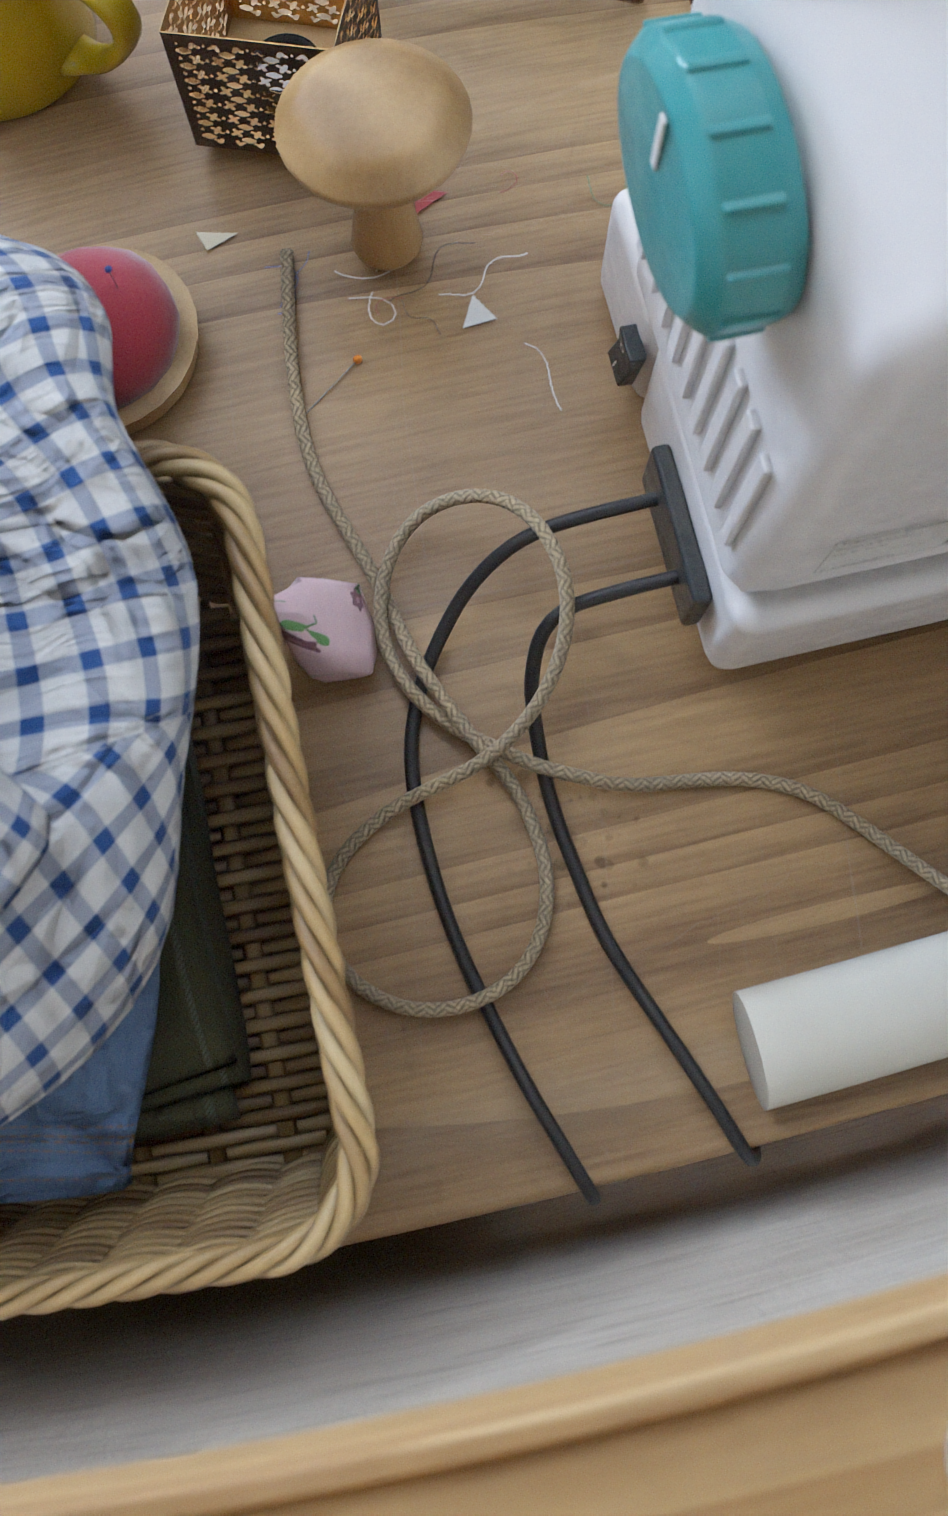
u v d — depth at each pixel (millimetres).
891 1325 193
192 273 579
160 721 409
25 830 369
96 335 422
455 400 571
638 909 545
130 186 585
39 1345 623
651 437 542
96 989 405
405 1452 191
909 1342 192
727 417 417
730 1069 537
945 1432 196
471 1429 192
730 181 299
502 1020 540
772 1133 534
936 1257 431
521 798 541
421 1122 535
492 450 568
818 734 553
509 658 557
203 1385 490
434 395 571
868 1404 197
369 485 567
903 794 550
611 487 566
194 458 447
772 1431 196
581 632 559
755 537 434
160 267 560
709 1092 525
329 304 577
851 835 548
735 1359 194
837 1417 196
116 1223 478
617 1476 196
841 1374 197
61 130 589
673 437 504
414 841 549
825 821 549
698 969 542
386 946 543
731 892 546
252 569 442
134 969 418
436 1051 538
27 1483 204
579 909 545
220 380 573
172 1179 527
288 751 434
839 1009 504
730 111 296
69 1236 468
